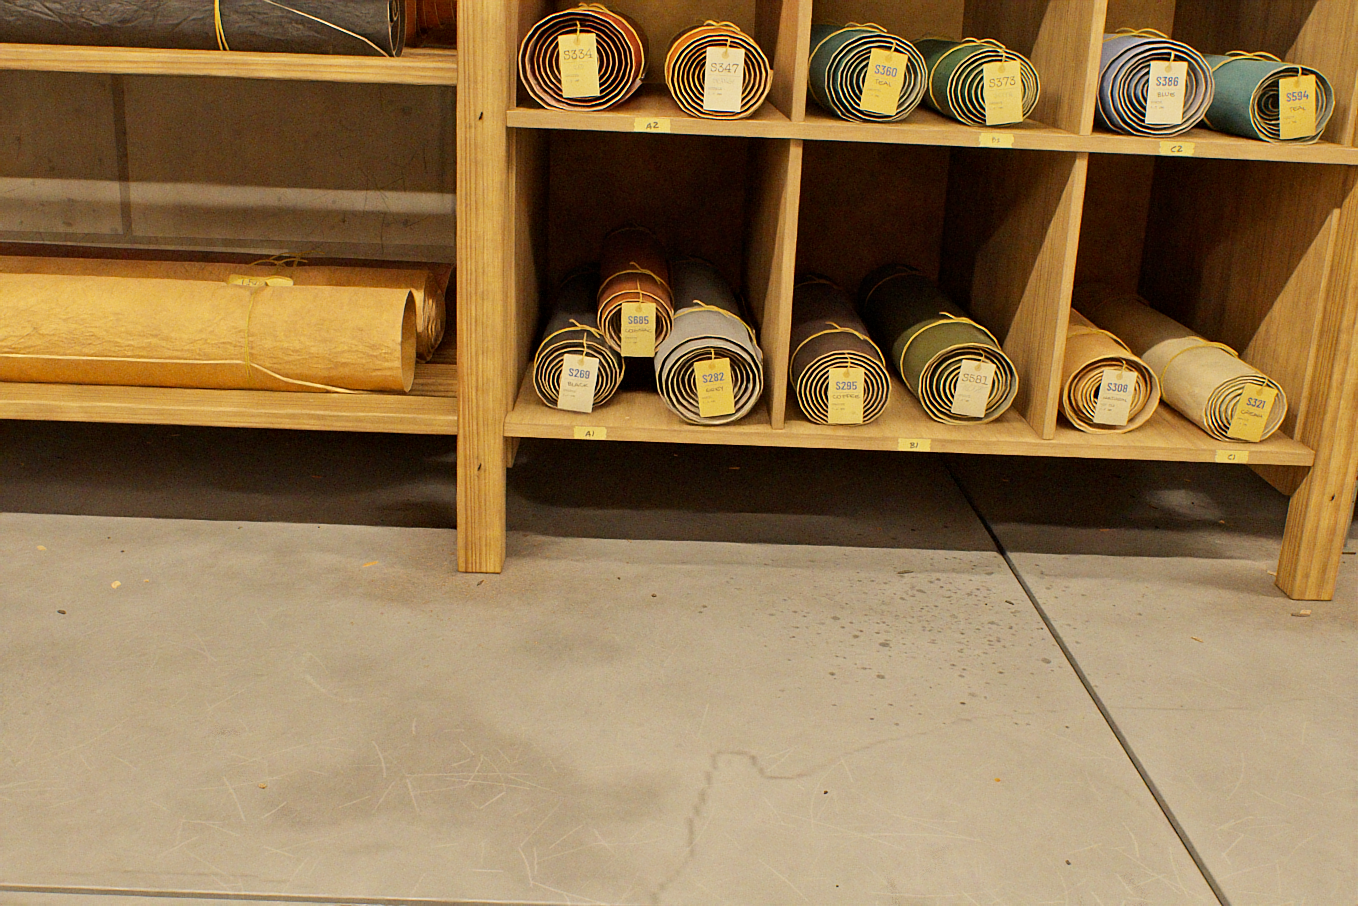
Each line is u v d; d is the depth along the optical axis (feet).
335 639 4.283
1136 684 4.220
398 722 3.814
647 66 5.676
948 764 3.724
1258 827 3.486
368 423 4.721
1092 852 3.354
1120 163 6.364
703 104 4.424
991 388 4.822
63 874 3.095
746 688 4.093
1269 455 4.745
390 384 4.895
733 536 5.258
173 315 4.786
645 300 4.852
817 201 6.396
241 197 6.387
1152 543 5.373
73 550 4.856
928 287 5.747
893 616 4.624
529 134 5.060
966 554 5.182
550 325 5.194
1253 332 5.223
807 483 5.880
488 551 4.793
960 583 4.916
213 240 6.445
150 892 3.062
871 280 6.134
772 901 3.120
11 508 5.212
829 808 3.495
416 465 5.887
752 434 4.699
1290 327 4.923
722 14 6.154
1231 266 5.439
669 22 6.160
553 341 4.857
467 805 3.438
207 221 6.416
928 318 5.193
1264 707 4.108
